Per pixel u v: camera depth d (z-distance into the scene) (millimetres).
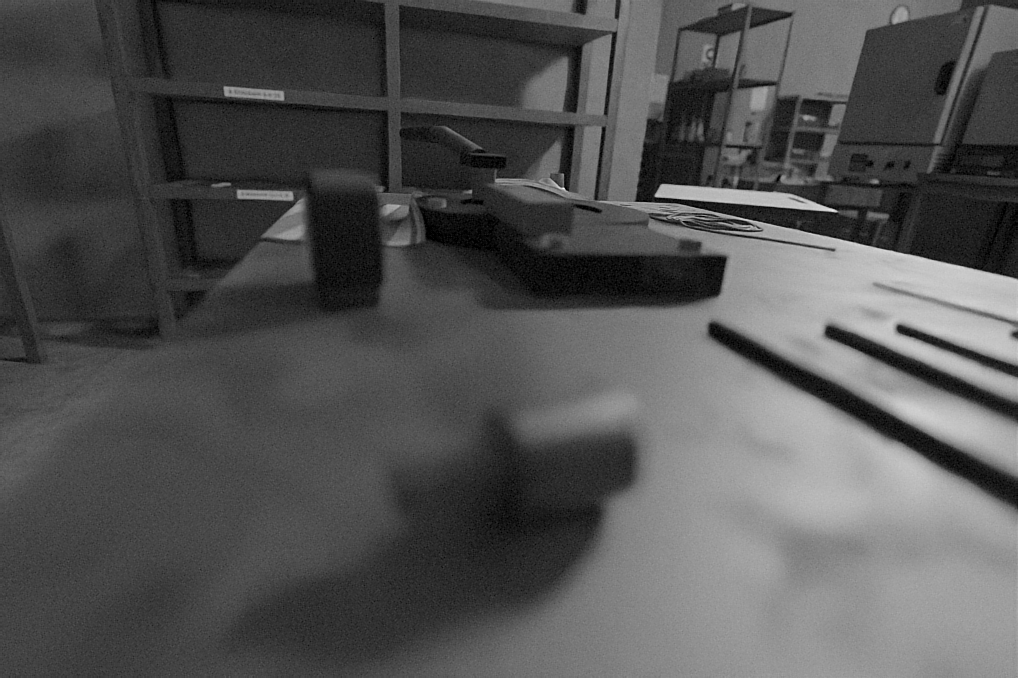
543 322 294
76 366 1999
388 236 504
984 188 2213
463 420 186
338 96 1982
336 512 137
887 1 6649
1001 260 2766
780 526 142
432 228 504
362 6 1999
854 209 4540
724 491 156
